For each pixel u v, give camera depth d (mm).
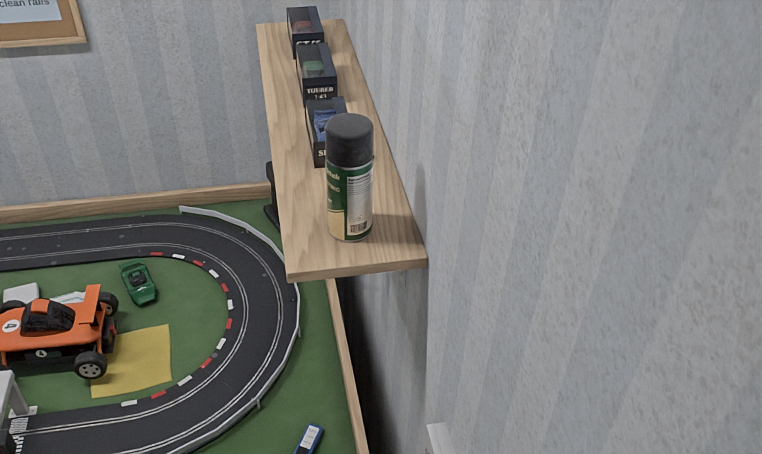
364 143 864
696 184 342
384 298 1374
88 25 1499
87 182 1755
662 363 390
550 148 511
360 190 907
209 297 1564
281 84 1305
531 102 537
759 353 310
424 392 1073
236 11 1537
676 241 364
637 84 386
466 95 701
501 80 597
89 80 1580
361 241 965
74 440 1272
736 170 312
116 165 1738
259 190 1824
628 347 427
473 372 782
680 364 373
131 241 1695
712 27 319
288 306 1535
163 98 1642
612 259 435
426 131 885
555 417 555
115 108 1636
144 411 1322
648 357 404
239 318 1506
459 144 744
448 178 803
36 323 1328
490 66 621
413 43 905
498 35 593
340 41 1449
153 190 1806
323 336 1481
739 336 322
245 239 1706
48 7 1445
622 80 401
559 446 553
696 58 332
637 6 378
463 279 784
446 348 899
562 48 474
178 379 1390
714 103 323
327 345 1462
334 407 1344
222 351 1436
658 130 370
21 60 1522
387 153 1133
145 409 1325
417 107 921
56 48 1519
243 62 1619
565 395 531
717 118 322
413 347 1124
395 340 1294
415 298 1066
